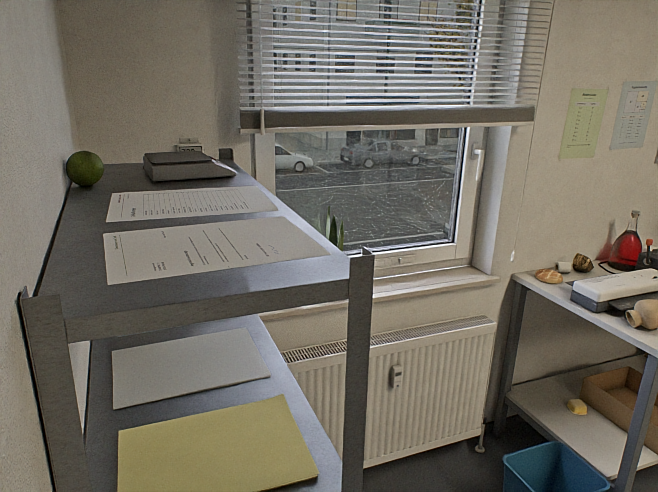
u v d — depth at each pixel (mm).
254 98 1793
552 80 2110
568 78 2137
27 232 610
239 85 1651
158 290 606
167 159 1163
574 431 2276
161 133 1609
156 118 1590
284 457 840
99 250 728
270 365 1104
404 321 2230
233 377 1052
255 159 1867
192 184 1131
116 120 1550
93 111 1520
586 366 2815
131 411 952
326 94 1701
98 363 1099
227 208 951
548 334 2613
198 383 1030
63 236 782
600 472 2056
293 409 965
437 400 2259
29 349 530
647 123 2389
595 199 2426
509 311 2454
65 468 587
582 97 2196
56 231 849
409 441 2277
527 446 2581
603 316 1978
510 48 2068
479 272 2360
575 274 2375
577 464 2103
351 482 767
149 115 1580
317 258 717
